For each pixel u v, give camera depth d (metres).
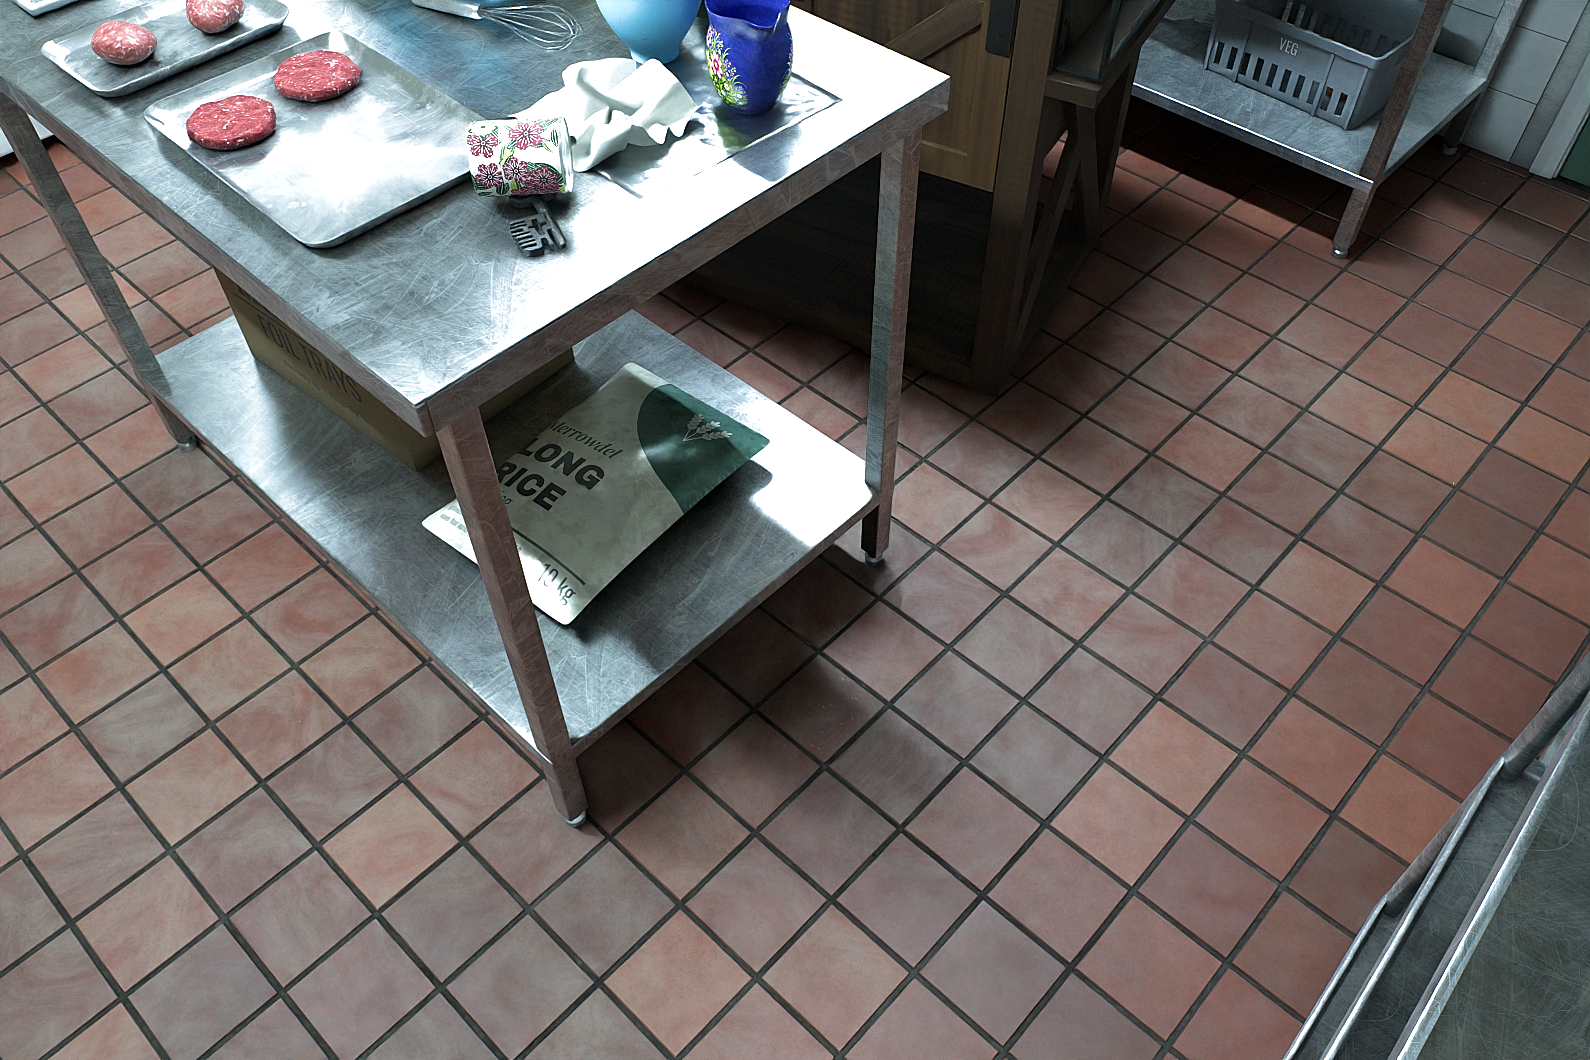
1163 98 2.777
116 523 2.233
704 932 1.727
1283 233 2.766
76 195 2.903
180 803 1.865
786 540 1.930
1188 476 2.289
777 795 1.865
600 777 1.887
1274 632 2.053
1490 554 2.157
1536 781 1.309
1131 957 1.698
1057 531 2.201
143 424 2.399
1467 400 2.410
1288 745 1.913
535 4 1.616
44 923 1.744
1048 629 2.061
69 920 1.749
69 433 2.388
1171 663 2.014
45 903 1.763
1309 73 2.664
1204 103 2.749
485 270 1.251
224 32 1.569
